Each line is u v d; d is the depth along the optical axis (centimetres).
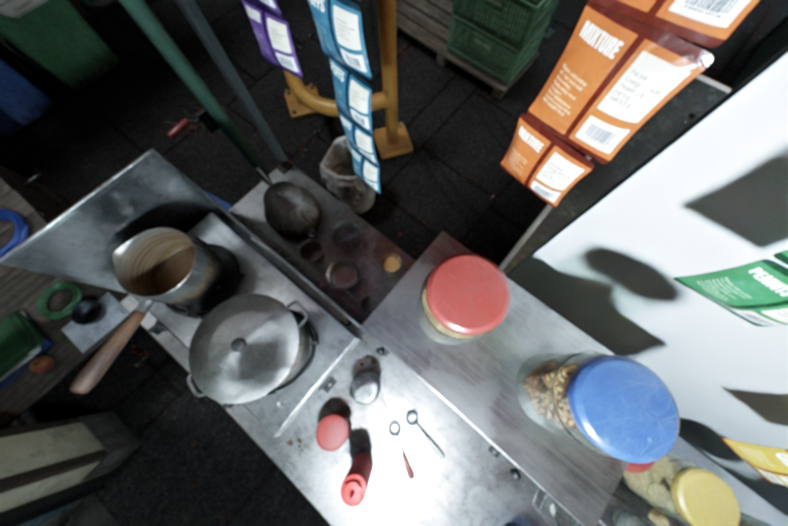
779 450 45.1
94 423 149.8
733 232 38.0
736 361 54.7
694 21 17.9
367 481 66.8
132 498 151.9
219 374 61.7
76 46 206.3
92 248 76.2
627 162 121.9
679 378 70.1
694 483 63.3
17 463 115.5
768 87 27.2
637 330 65.9
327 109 172.6
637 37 20.0
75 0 230.6
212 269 76.1
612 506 77.4
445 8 234.5
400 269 95.1
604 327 73.4
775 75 26.5
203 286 74.7
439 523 76.2
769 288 25.7
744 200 34.7
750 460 49.3
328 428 75.3
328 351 79.4
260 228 99.4
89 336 150.5
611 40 20.7
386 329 55.2
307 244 91.2
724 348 54.0
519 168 33.1
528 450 49.6
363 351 87.8
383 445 80.9
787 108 27.5
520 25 181.1
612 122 23.3
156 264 79.6
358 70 40.3
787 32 193.3
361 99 43.4
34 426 130.2
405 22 230.7
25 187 119.7
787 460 44.8
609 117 23.1
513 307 56.3
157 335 89.5
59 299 155.8
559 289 73.0
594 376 35.9
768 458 46.6
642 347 69.7
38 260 69.4
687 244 43.0
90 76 220.6
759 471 50.2
